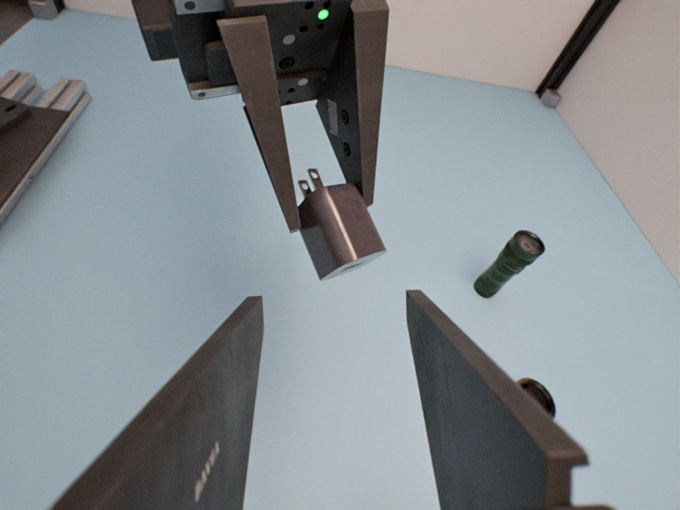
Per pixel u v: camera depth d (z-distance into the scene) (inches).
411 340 4.07
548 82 31.99
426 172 23.14
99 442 11.41
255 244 17.17
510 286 18.68
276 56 6.76
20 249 14.76
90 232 15.85
